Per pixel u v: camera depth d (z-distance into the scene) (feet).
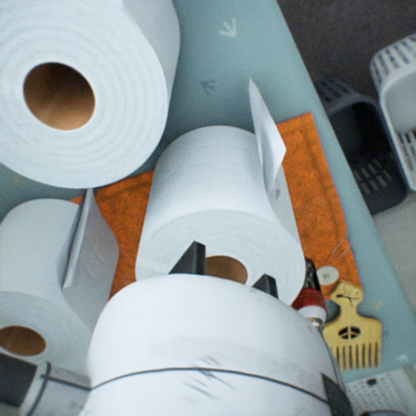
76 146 0.862
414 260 3.481
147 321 0.343
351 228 1.439
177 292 0.366
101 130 0.840
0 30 0.739
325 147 1.272
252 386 0.309
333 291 1.562
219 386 0.301
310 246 1.468
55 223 1.290
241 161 1.085
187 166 1.086
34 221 1.286
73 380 0.315
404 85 4.047
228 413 0.286
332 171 1.318
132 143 0.855
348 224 1.430
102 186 1.364
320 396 0.339
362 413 2.100
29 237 1.231
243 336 0.341
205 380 0.302
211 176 1.021
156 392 0.294
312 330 0.401
